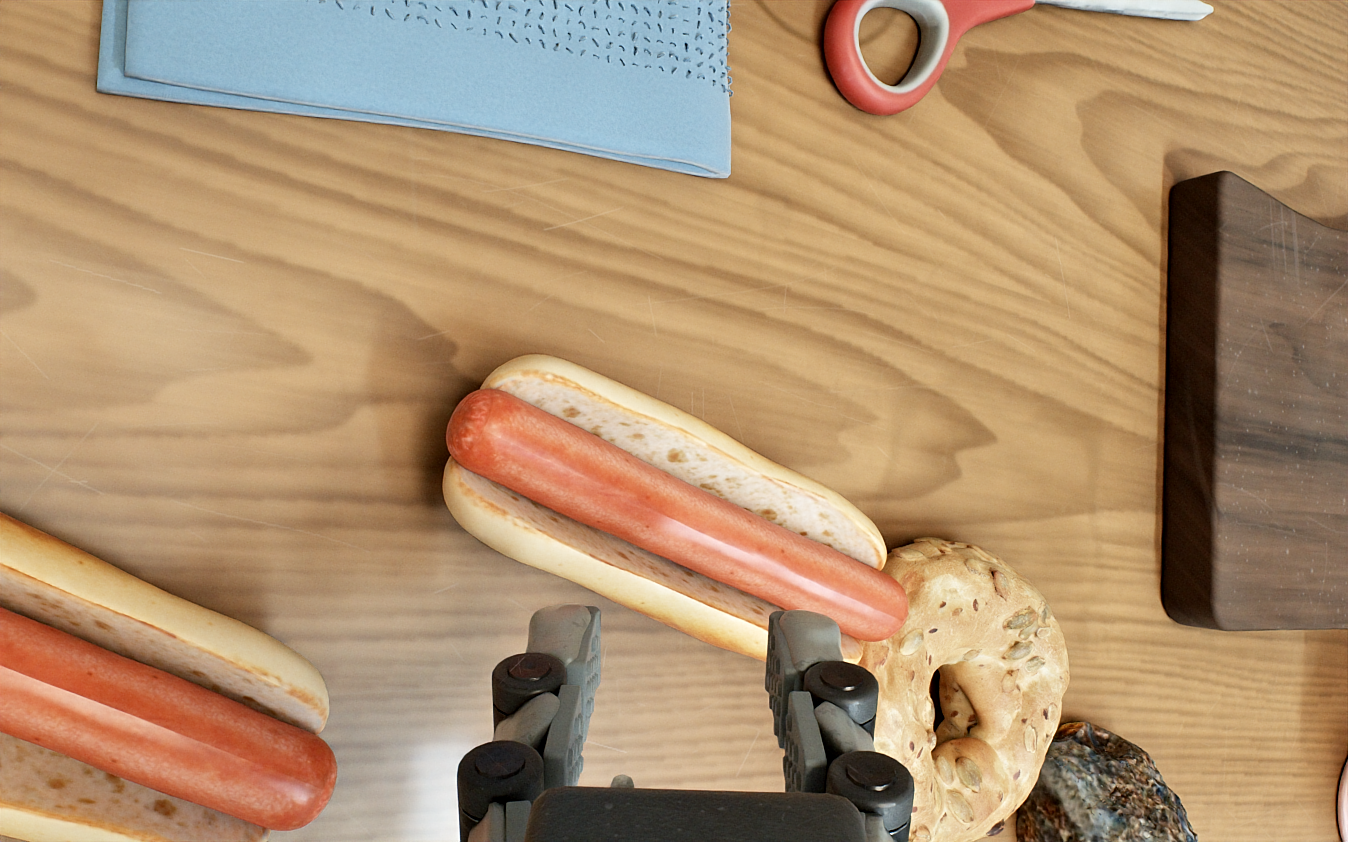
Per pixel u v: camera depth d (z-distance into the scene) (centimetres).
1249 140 42.3
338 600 23.3
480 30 24.5
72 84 21.1
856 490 31.0
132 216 21.5
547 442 21.9
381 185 24.2
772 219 29.8
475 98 24.3
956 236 33.5
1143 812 31.9
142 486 21.4
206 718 18.6
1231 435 37.0
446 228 24.9
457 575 24.7
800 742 16.3
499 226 25.6
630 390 24.1
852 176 31.4
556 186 26.4
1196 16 40.0
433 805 24.2
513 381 22.4
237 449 22.4
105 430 21.1
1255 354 38.0
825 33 30.6
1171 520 37.9
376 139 24.2
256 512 22.5
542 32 25.3
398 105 23.3
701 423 25.2
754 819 9.5
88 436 21.0
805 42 30.7
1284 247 39.3
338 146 23.7
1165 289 39.0
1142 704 37.4
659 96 26.7
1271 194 42.9
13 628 17.6
